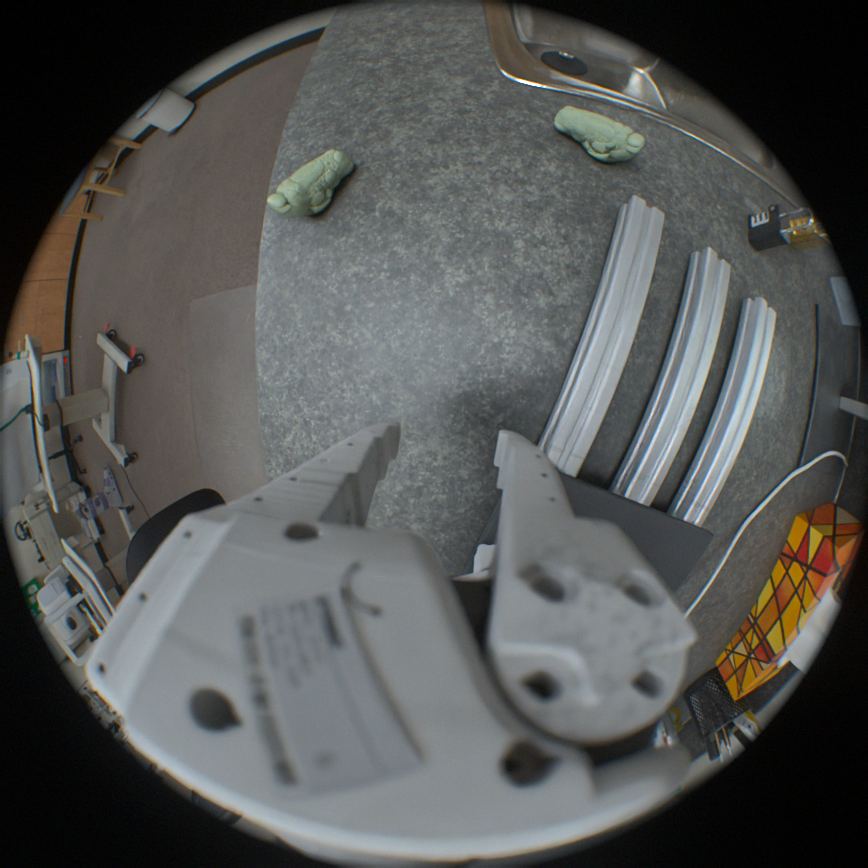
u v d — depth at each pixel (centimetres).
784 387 12.5
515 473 7.0
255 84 62.1
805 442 12.5
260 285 15.9
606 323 12.1
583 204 12.5
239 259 91.9
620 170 11.3
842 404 9.7
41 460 55.0
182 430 115.8
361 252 14.8
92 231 91.8
